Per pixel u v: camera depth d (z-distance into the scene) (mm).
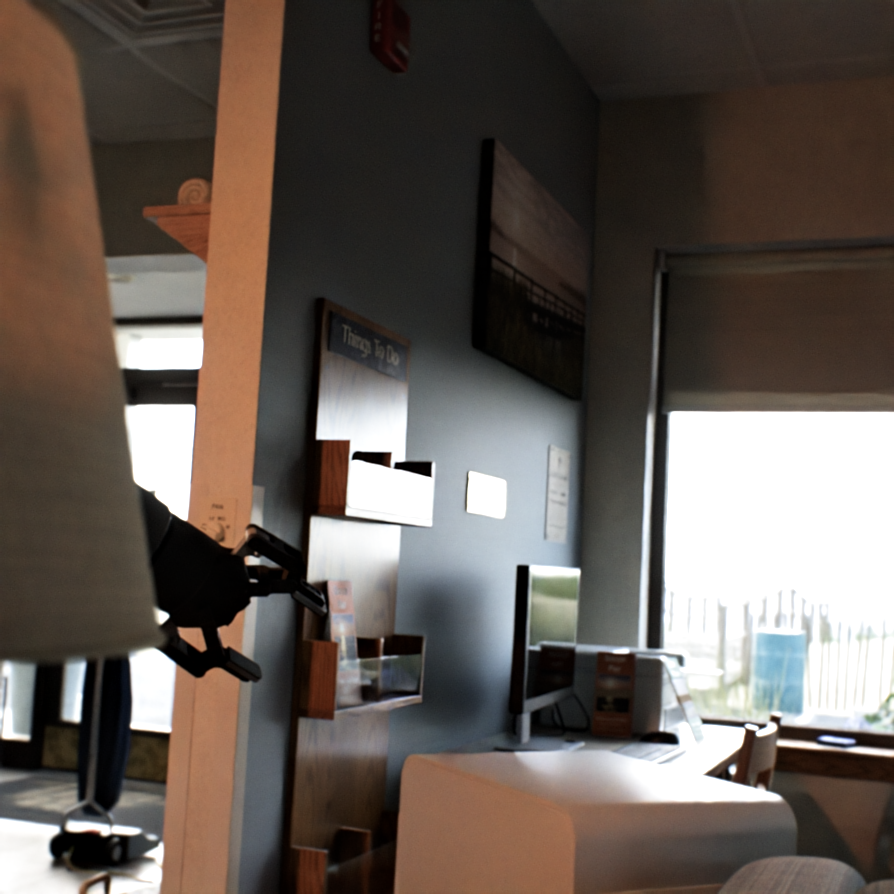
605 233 4134
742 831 1745
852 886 1433
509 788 1777
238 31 2214
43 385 414
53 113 454
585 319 3913
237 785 2075
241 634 2085
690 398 4058
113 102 4424
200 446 2153
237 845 2078
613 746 3181
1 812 5634
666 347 4103
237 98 2200
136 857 4948
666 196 4073
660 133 4102
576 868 1620
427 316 2814
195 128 4645
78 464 424
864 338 3884
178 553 1037
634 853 1662
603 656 3448
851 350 3894
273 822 2195
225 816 2060
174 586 1040
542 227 3480
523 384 3468
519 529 3456
